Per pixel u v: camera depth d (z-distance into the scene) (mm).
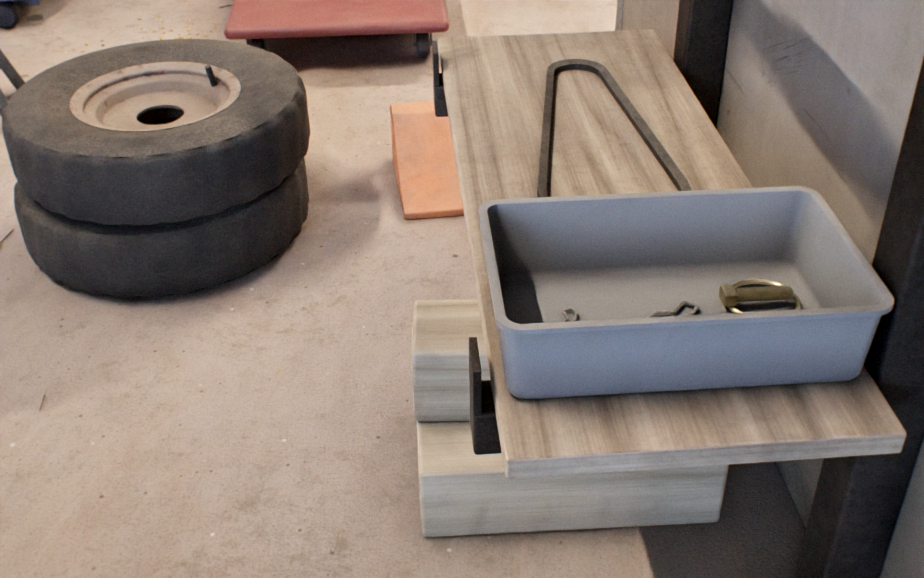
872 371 760
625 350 706
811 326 707
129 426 1182
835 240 784
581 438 699
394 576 1005
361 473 1119
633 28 1690
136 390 1233
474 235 910
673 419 714
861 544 852
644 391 733
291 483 1107
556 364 709
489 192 972
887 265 728
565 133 1072
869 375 752
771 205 837
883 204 839
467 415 1045
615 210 828
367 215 1562
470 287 1405
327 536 1047
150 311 1364
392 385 1239
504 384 745
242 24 1951
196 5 2309
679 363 718
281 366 1269
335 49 2096
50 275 1403
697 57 1217
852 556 859
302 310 1364
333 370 1262
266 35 1945
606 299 827
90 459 1139
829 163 941
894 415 716
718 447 693
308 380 1247
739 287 840
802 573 920
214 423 1185
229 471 1122
